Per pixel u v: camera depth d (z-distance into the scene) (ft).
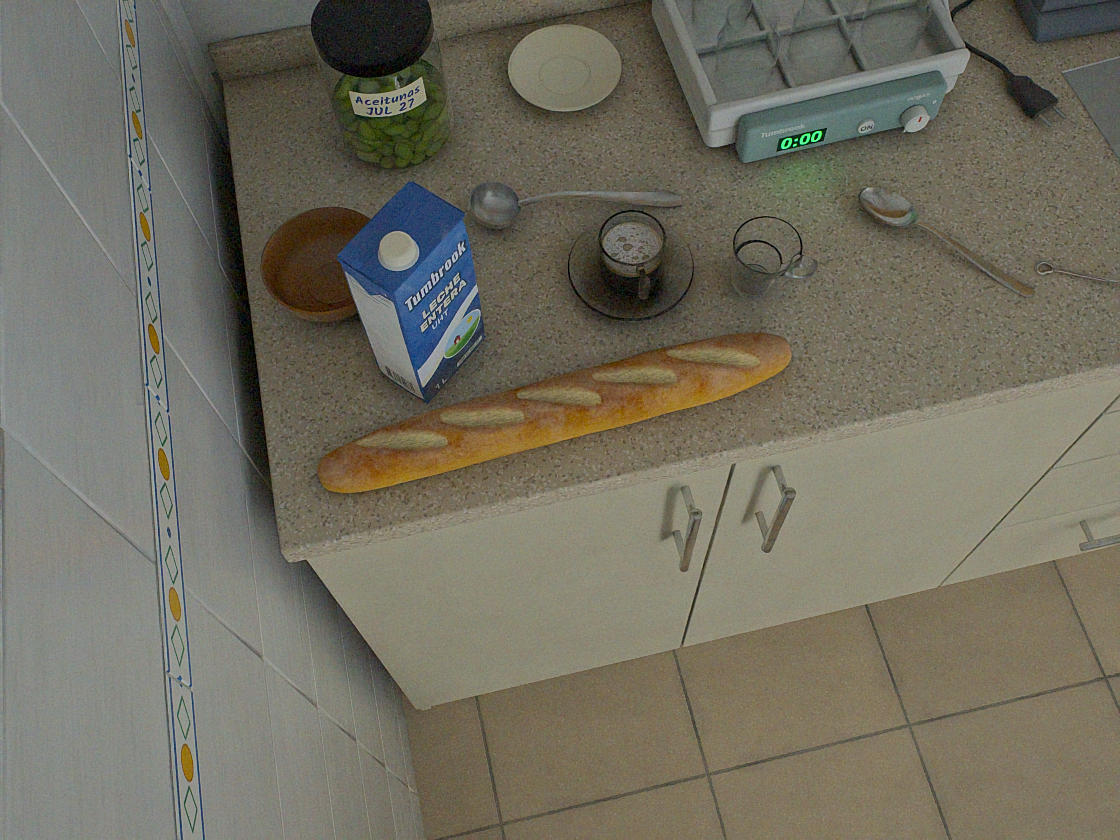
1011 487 4.439
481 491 3.205
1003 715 5.765
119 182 2.611
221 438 3.076
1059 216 3.559
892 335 3.388
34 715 1.576
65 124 2.301
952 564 5.368
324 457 3.174
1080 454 4.255
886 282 3.471
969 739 5.718
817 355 3.366
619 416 3.196
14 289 1.841
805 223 3.575
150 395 2.472
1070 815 5.546
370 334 3.135
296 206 3.661
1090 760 5.656
